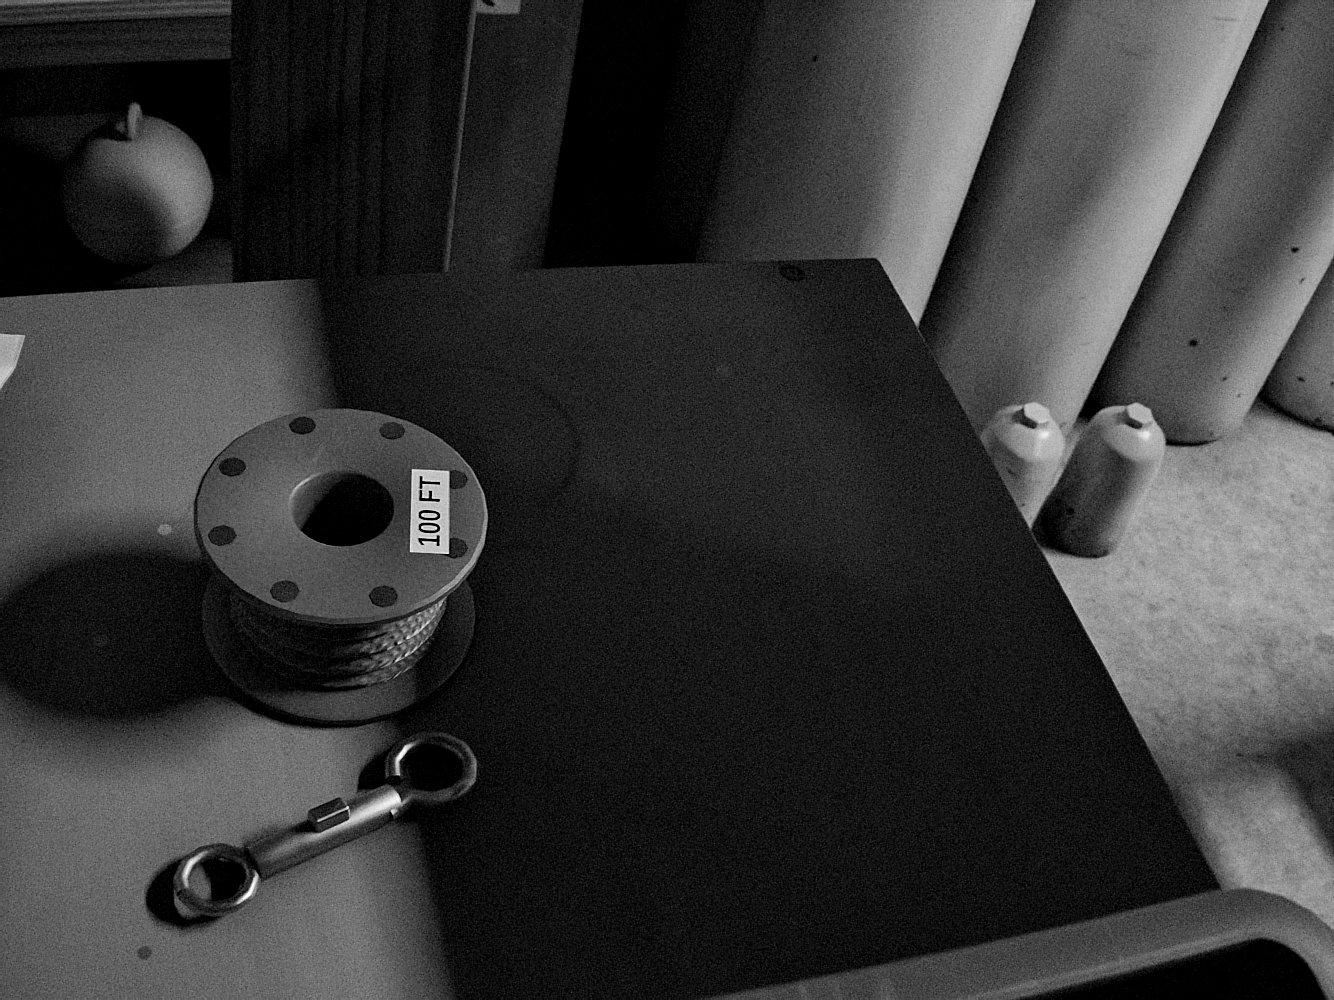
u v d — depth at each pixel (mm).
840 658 455
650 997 368
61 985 340
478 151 1366
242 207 605
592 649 442
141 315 507
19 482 446
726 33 1570
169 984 347
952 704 450
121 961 348
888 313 578
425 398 502
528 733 417
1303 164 1450
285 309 521
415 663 418
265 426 417
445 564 394
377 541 395
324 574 384
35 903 354
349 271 641
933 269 1447
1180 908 210
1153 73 1306
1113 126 1349
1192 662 1499
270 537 390
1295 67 1391
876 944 389
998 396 1589
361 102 582
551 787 406
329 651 397
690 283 569
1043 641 474
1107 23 1287
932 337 1593
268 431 415
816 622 464
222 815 382
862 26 1217
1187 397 1677
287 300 524
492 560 459
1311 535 1668
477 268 1465
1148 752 450
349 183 608
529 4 1270
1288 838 1362
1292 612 1575
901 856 410
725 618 459
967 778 432
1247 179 1484
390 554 393
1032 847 419
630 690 434
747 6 1535
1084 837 424
